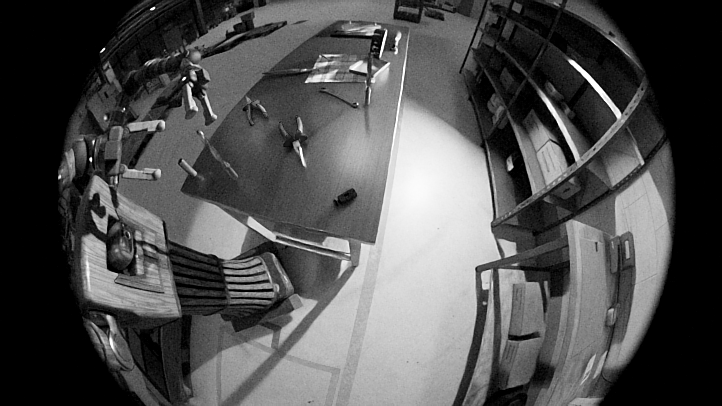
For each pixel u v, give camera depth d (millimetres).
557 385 181
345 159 465
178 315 283
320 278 1169
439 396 811
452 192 1490
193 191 405
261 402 699
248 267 889
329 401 788
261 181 428
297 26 3481
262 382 792
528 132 1130
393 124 527
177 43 2936
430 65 2481
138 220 262
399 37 866
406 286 1176
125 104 174
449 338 1021
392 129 518
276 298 908
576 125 702
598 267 371
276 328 998
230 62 2563
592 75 361
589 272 365
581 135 656
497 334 846
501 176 1458
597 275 355
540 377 578
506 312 906
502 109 1591
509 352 734
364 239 386
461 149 1702
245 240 1230
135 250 220
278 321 1021
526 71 926
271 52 2603
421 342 1014
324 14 4222
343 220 400
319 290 1136
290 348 949
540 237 1285
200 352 787
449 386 847
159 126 187
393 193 1453
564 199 901
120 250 151
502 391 607
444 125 1828
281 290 939
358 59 707
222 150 466
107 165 91
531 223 1282
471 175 1579
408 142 1681
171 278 325
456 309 1111
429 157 1624
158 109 1807
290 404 736
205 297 484
